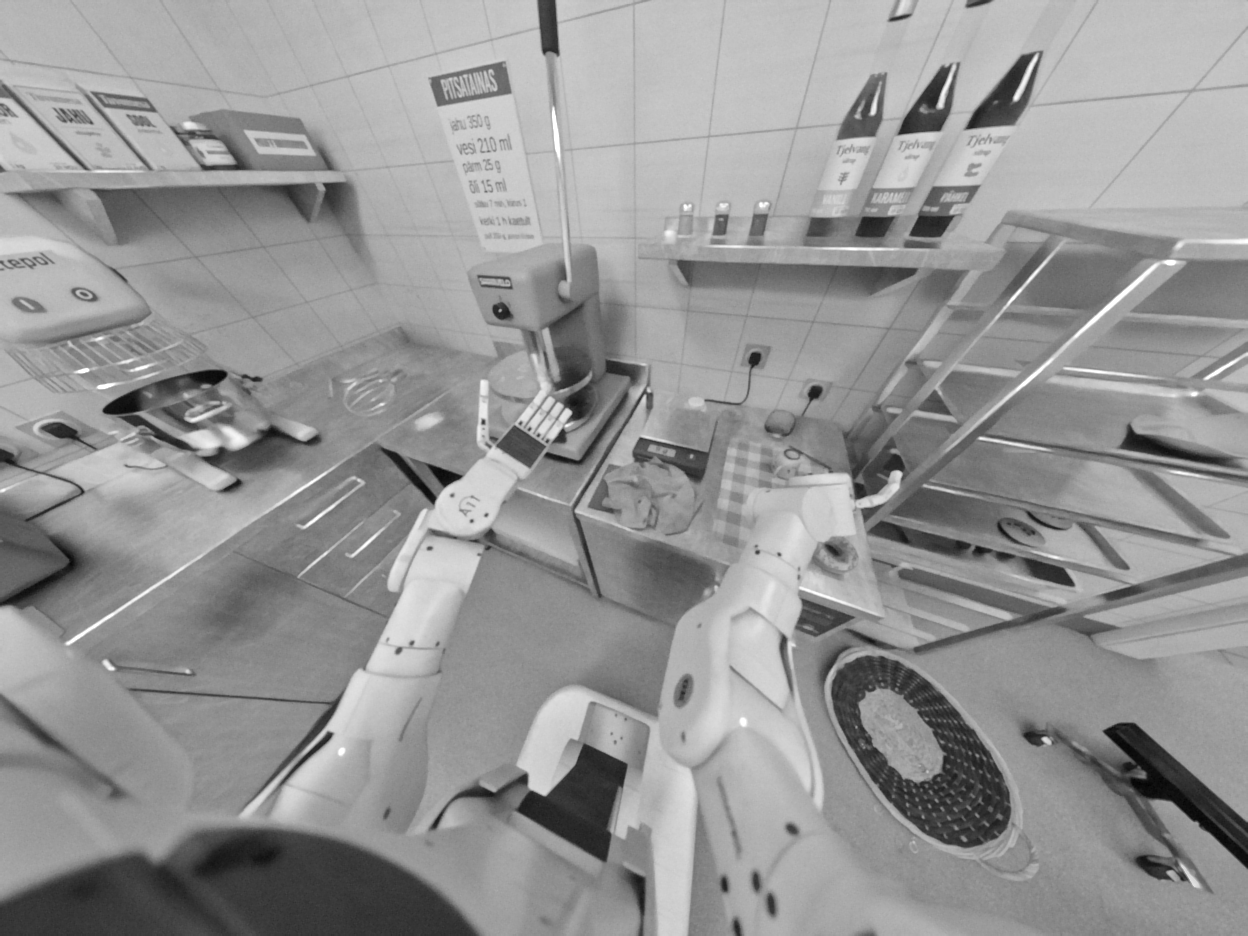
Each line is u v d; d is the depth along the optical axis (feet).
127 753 0.420
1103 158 1.696
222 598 2.512
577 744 2.177
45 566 2.122
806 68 1.868
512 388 2.625
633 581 3.313
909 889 2.708
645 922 0.692
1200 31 1.391
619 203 2.744
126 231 2.799
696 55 1.997
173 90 2.846
